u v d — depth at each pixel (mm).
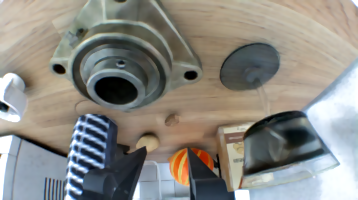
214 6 75
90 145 169
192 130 286
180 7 75
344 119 145
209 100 191
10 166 159
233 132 260
